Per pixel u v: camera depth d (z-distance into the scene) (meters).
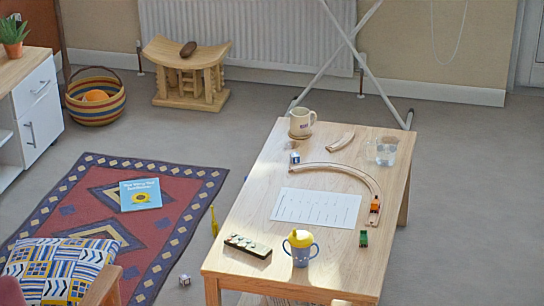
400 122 4.385
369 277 2.757
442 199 3.902
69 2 5.001
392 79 4.725
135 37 5.007
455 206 3.854
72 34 5.106
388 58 4.673
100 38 5.071
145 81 4.973
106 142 4.391
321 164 3.316
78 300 3.211
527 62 4.734
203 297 3.362
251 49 4.748
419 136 4.384
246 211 3.081
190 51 4.564
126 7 4.923
